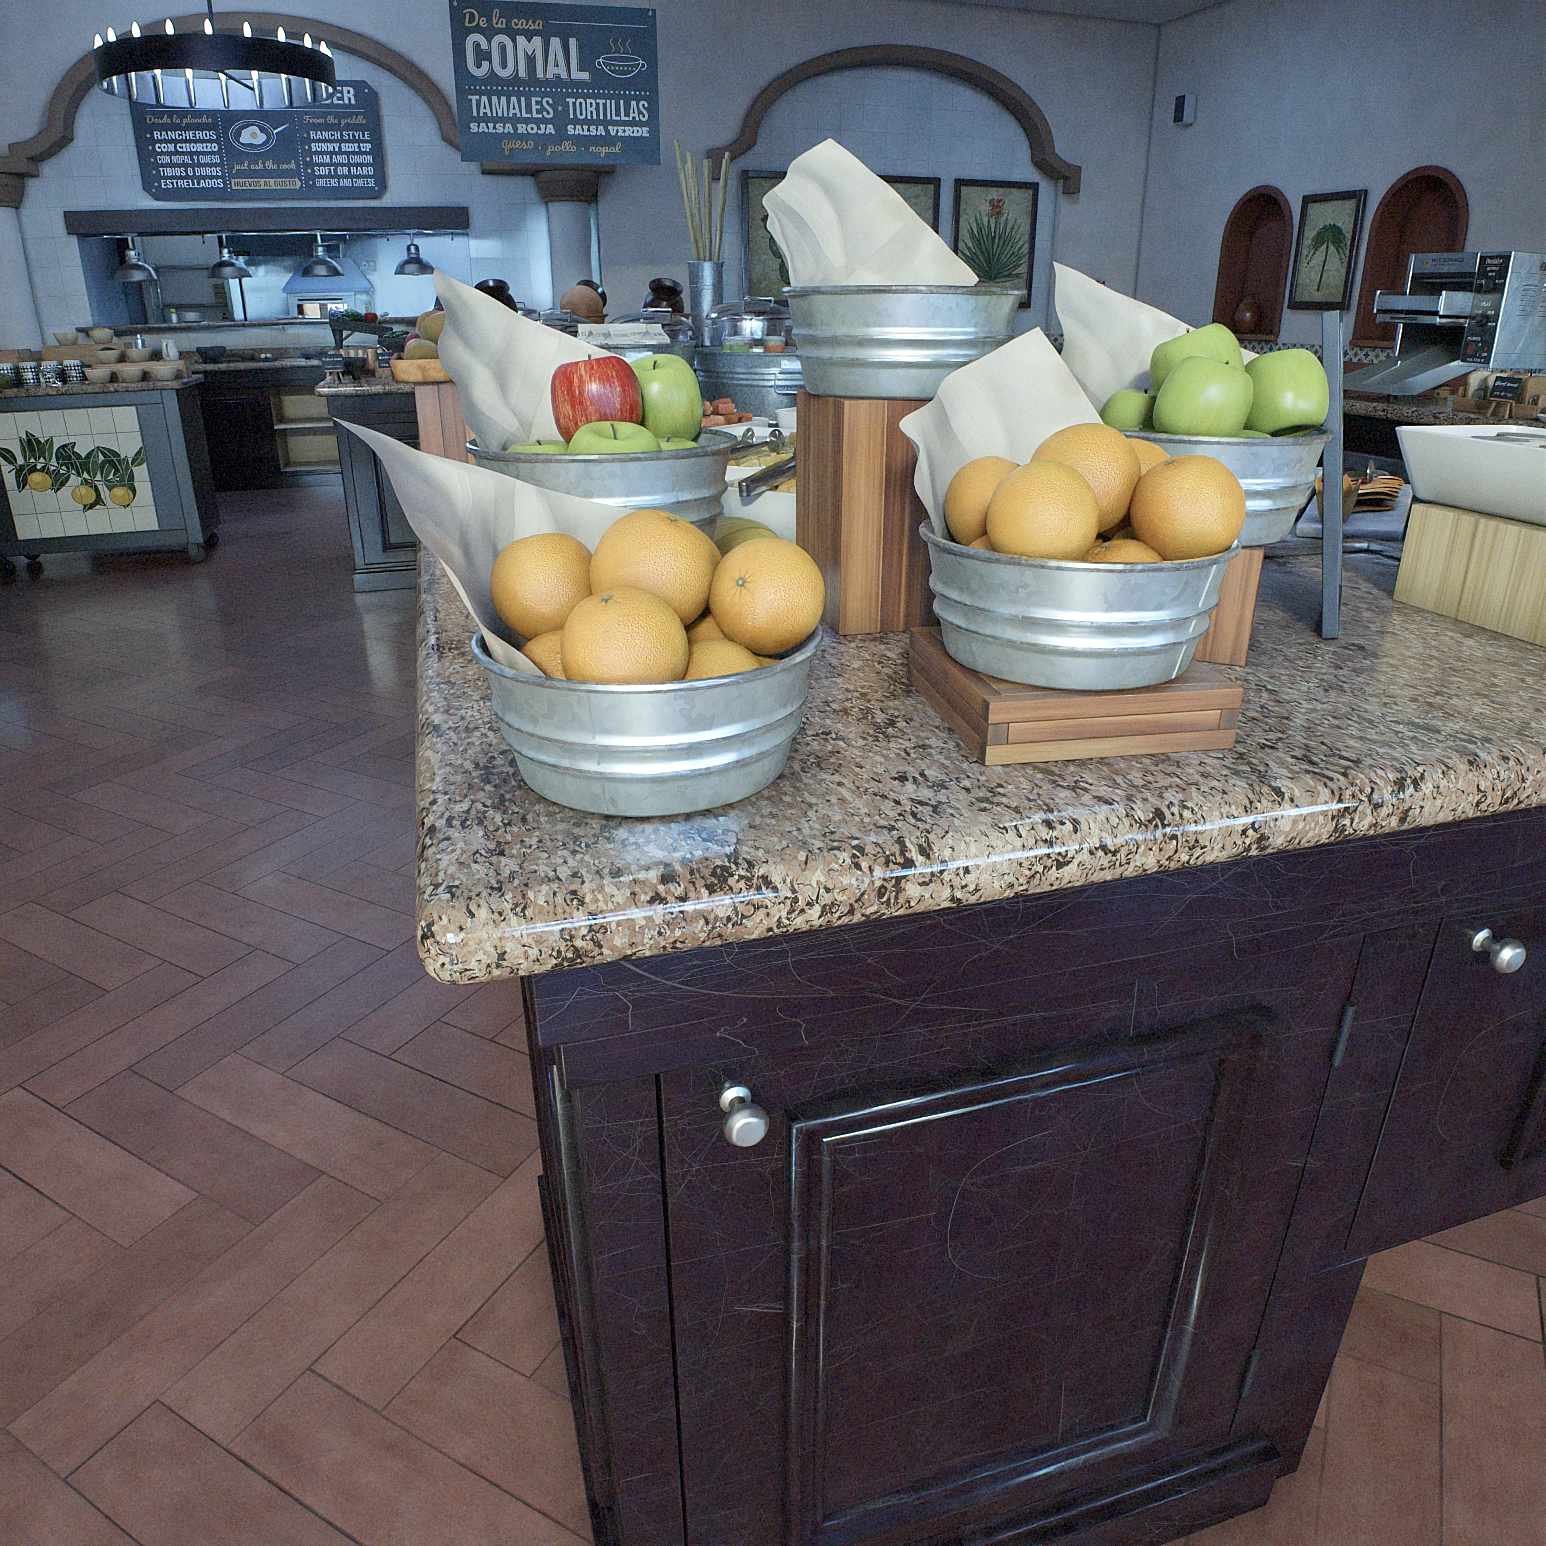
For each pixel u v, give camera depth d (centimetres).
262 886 243.8
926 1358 90.0
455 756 72.9
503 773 70.2
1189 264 916.9
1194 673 75.0
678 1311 79.4
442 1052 189.4
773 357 272.9
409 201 808.9
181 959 215.9
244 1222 152.8
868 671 89.6
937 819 63.8
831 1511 94.7
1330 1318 107.2
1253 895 77.1
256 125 756.6
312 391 835.4
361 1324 137.3
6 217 725.3
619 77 525.8
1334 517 94.7
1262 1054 85.4
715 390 287.0
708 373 287.1
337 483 810.1
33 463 518.1
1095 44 898.9
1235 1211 94.9
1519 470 97.7
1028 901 71.1
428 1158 165.4
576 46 515.3
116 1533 111.2
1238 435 84.0
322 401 840.1
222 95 649.0
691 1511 89.0
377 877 247.9
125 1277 143.1
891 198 103.9
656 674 59.5
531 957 55.8
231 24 715.4
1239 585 88.8
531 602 65.7
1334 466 93.3
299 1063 186.2
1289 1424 113.2
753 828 62.8
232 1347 133.5
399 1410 126.1
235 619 456.6
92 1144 166.7
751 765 64.8
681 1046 69.0
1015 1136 82.7
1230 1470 110.2
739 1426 86.5
